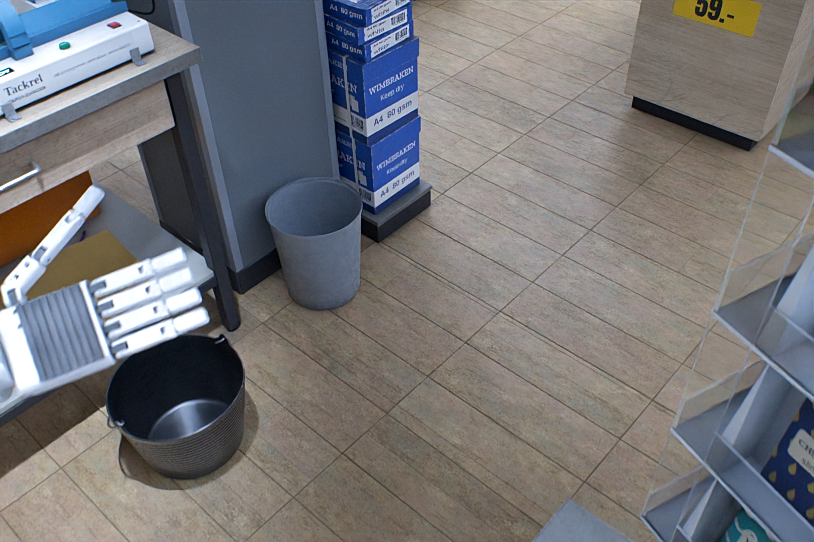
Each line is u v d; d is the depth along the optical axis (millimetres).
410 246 2592
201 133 2052
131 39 1651
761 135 2856
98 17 1654
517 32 3712
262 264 2447
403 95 2399
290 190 2338
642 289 2418
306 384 2173
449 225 2667
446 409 2099
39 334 682
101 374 2217
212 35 1924
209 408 2114
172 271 2160
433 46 3630
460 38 3681
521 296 2407
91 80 1630
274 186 2337
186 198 2346
